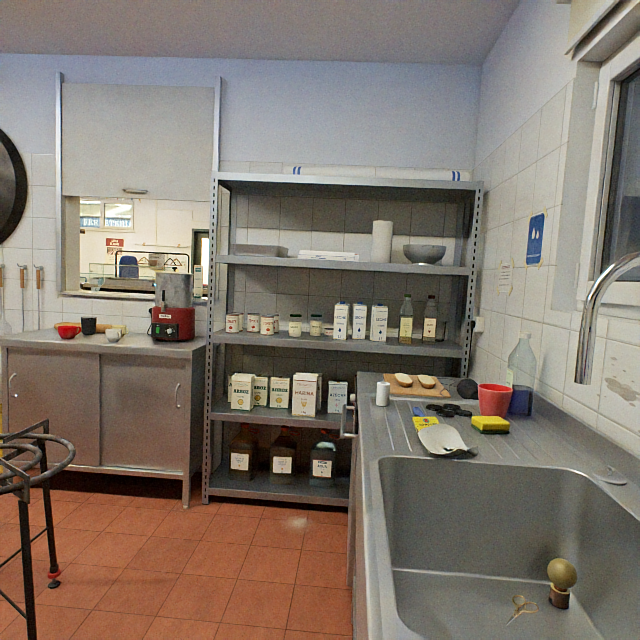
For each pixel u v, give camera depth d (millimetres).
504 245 2037
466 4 2080
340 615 1780
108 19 2367
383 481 1093
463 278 2752
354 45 2499
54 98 2824
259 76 2729
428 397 1664
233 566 2041
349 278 2798
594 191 1399
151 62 2764
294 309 2838
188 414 2452
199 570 2002
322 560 2118
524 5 1977
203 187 2775
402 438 1238
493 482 1088
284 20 2290
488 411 1456
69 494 2600
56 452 2528
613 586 908
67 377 2484
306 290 2822
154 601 1802
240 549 2169
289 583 1948
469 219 2703
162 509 2491
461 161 2696
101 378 2494
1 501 2486
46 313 2949
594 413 1217
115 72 2784
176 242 10097
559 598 1002
